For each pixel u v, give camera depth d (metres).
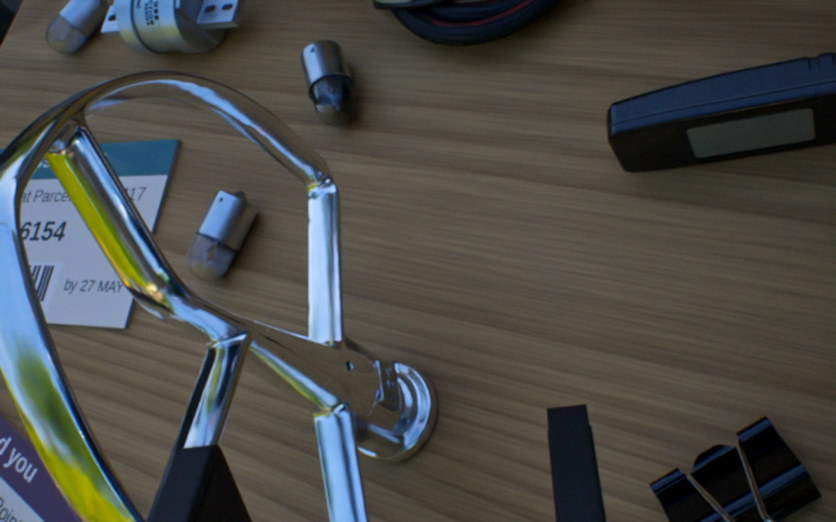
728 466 0.211
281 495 0.267
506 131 0.280
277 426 0.276
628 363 0.237
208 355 0.189
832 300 0.221
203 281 0.310
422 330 0.267
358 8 0.327
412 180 0.288
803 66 0.217
